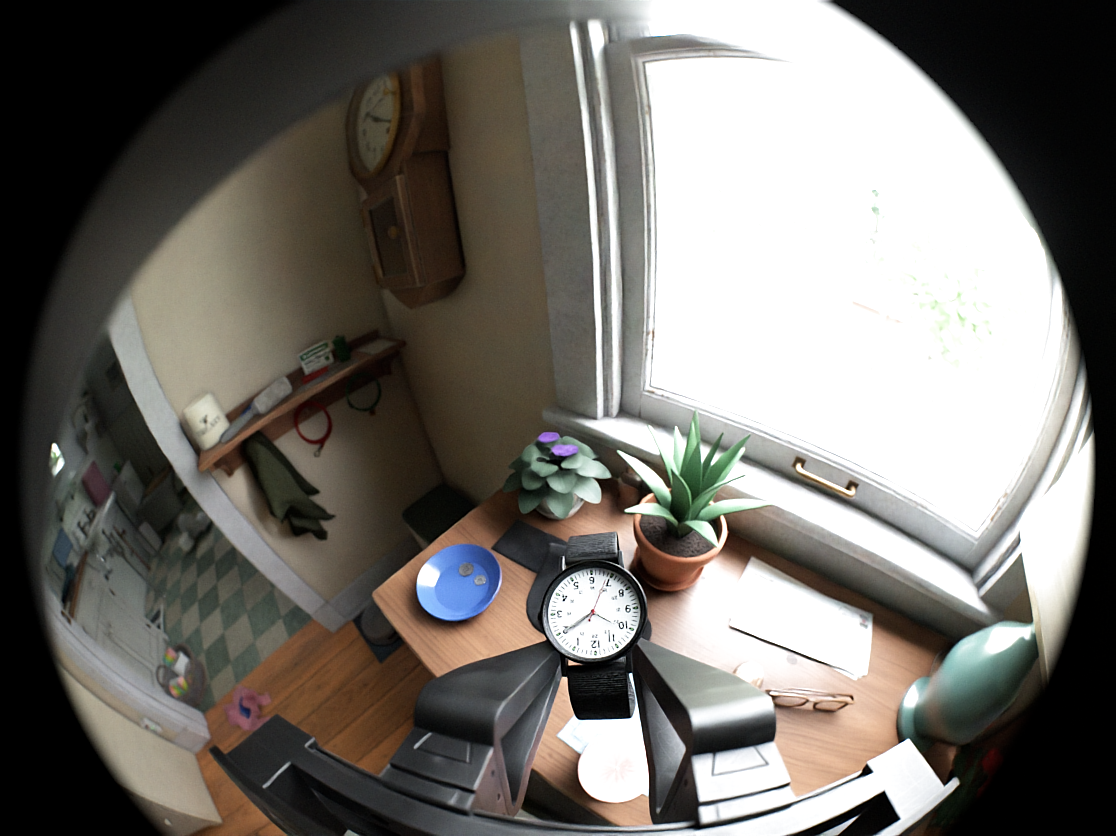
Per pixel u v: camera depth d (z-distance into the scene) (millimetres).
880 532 318
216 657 918
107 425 1072
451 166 437
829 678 273
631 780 184
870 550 305
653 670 82
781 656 319
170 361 424
